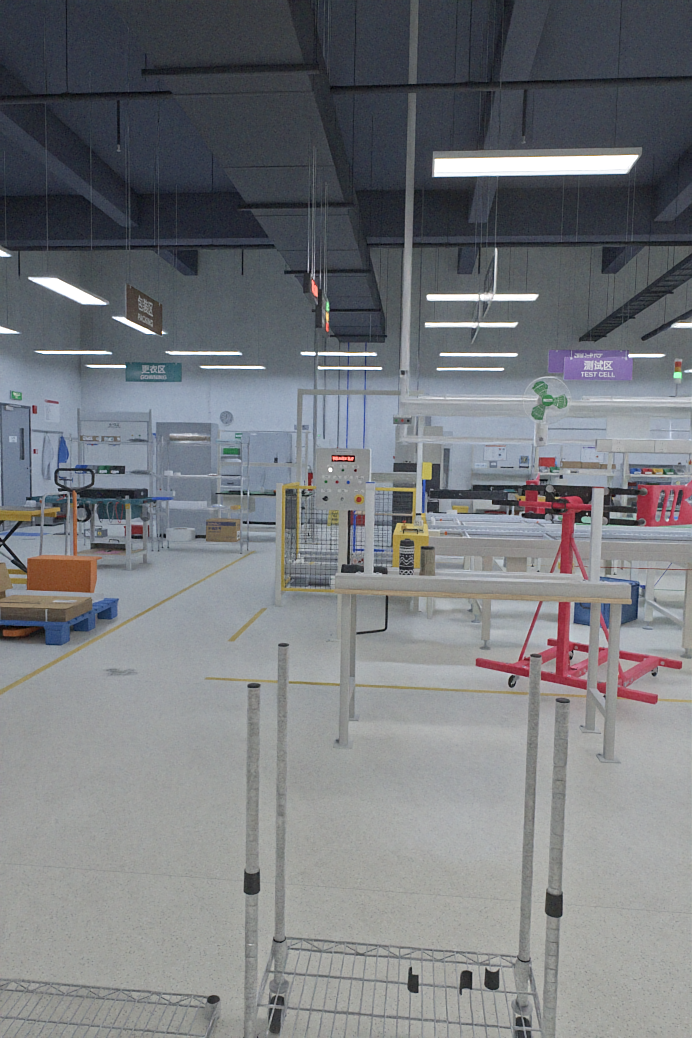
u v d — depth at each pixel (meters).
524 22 6.188
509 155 4.455
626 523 4.144
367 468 5.381
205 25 4.019
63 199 11.998
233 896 2.297
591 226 11.263
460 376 14.756
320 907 2.250
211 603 6.853
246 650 5.215
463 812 2.874
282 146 5.564
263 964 1.992
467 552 5.295
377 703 4.137
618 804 2.966
